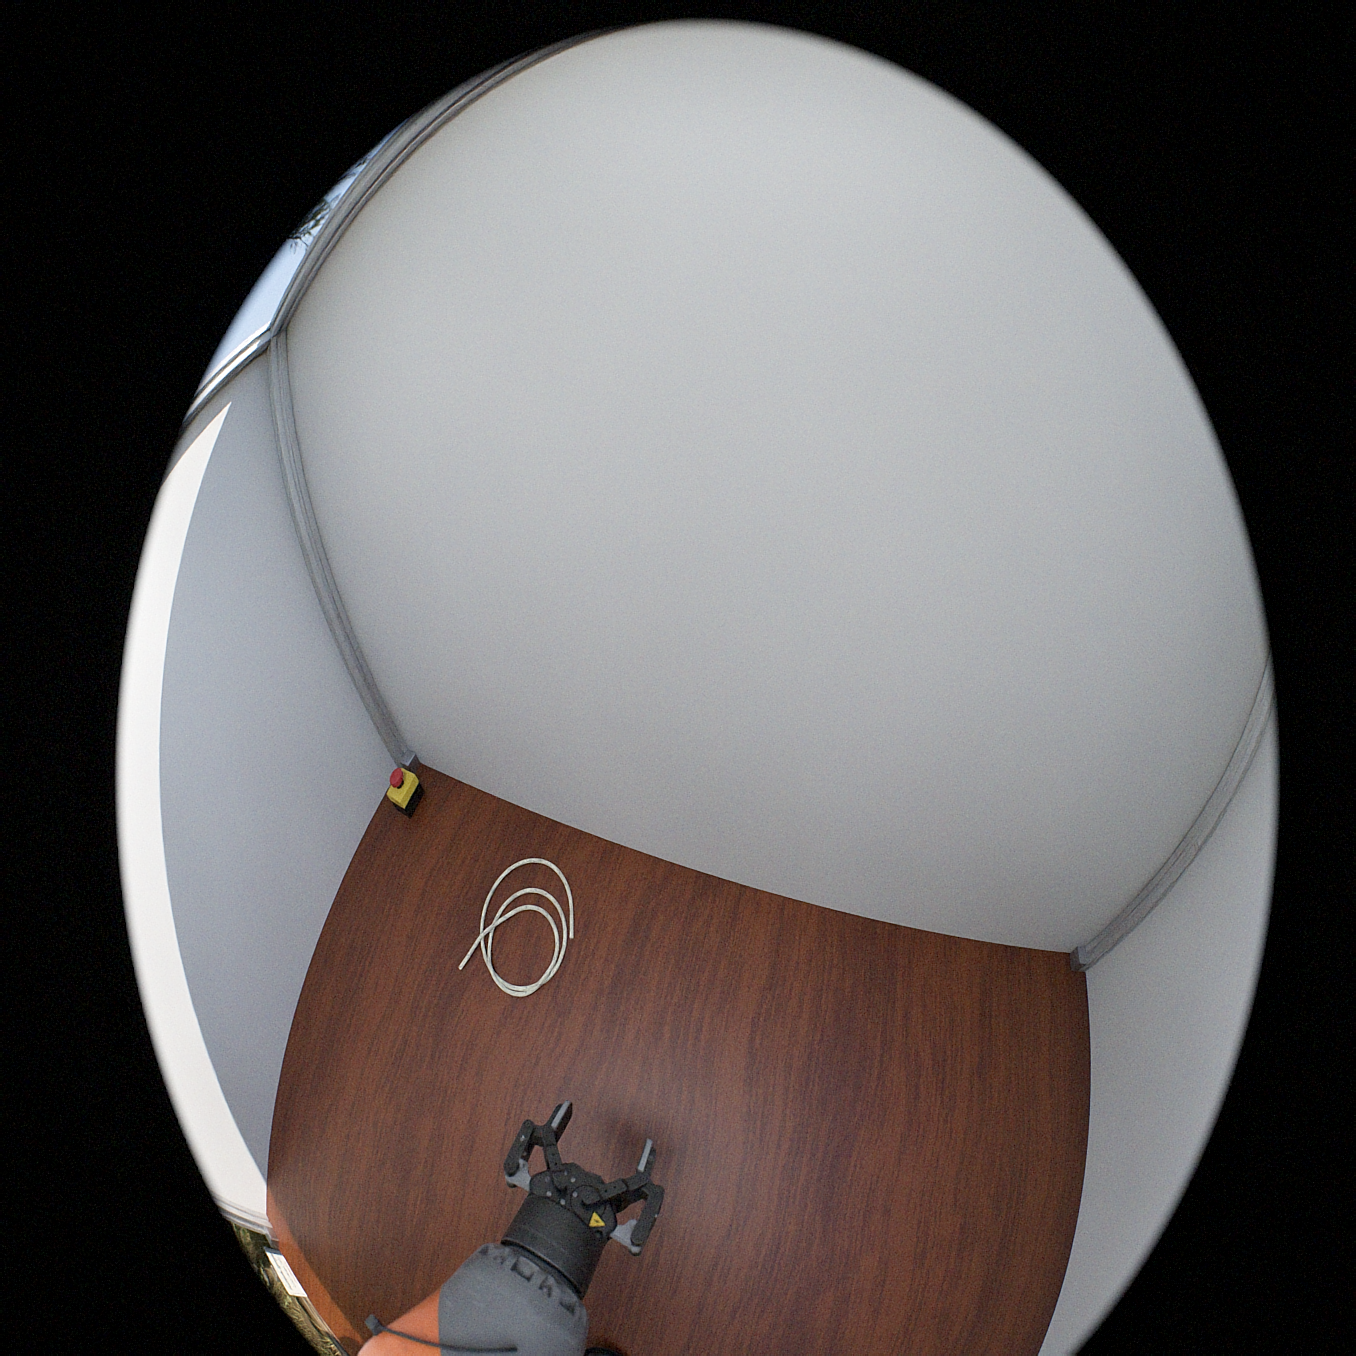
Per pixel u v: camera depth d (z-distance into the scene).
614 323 0.198
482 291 0.169
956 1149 0.387
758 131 0.066
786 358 0.195
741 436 0.244
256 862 0.339
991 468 0.182
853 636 0.324
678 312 0.187
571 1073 0.487
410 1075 0.433
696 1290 0.314
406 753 0.767
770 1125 0.455
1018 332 0.100
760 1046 0.520
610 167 0.097
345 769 0.602
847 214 0.103
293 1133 0.251
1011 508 0.192
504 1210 0.351
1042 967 0.529
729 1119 0.462
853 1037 0.519
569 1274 0.149
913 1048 0.497
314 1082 0.347
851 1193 0.384
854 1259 0.321
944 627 0.283
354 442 0.267
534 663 0.465
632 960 0.590
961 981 0.547
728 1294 0.309
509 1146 0.411
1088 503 0.143
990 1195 0.318
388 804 0.728
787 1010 0.549
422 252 0.116
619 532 0.324
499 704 0.543
